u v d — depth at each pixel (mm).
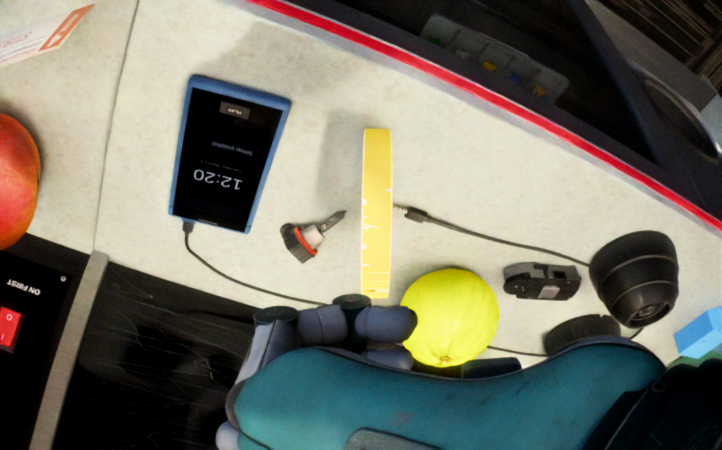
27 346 453
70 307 503
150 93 391
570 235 499
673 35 1232
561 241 506
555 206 470
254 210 472
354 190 465
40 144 430
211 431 497
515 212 478
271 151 420
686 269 536
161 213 495
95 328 504
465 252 523
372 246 339
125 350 506
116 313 524
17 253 505
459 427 104
